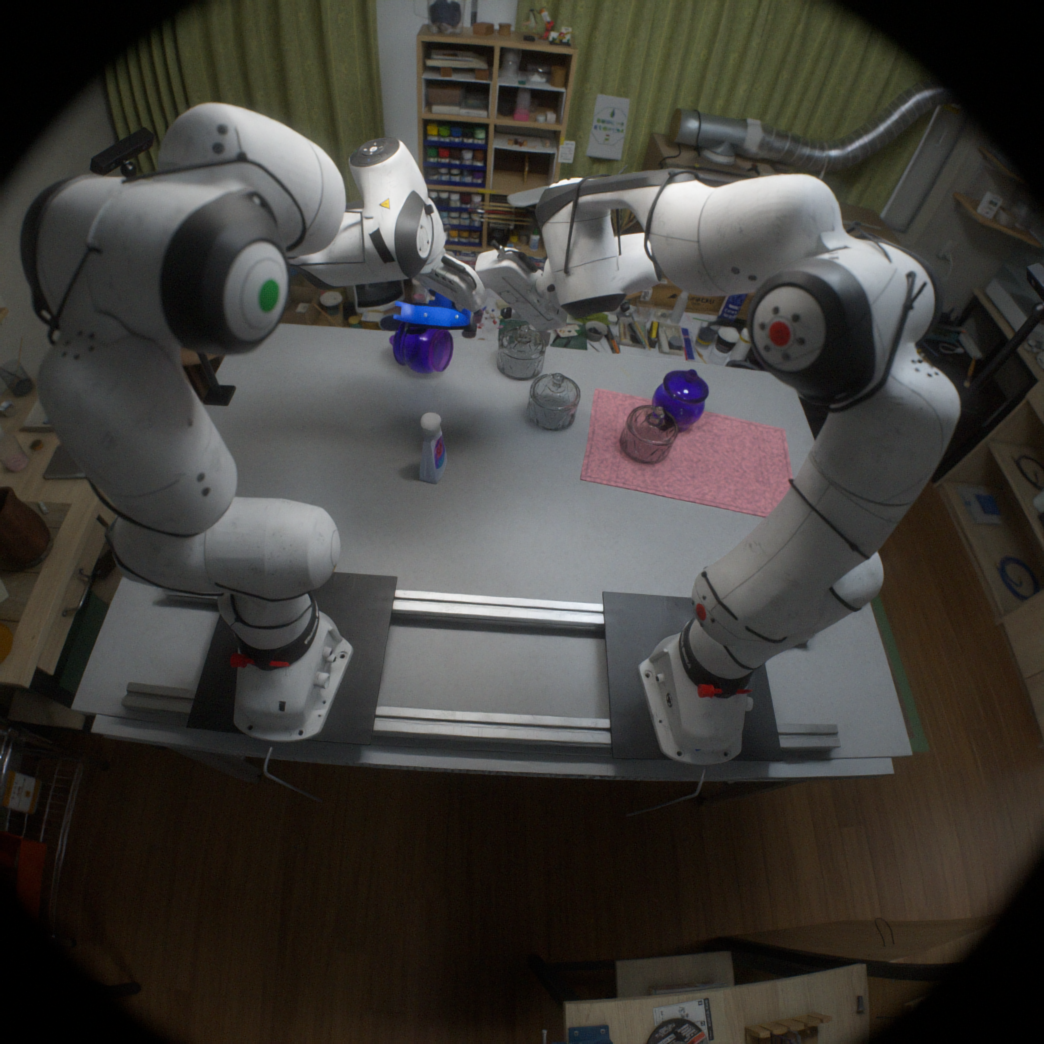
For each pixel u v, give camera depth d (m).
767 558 0.568
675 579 1.078
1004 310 2.140
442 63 1.380
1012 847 1.654
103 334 0.340
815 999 0.850
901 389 0.417
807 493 0.520
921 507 2.506
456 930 1.449
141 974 1.267
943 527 2.452
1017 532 2.408
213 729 0.798
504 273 0.838
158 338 0.360
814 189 0.433
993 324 2.207
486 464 1.190
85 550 1.215
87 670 0.862
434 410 1.262
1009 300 2.106
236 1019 1.251
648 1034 0.814
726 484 1.222
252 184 0.375
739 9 1.443
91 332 0.339
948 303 2.396
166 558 0.513
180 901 1.397
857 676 1.000
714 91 1.641
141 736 0.821
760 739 0.873
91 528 1.214
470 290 0.829
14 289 1.373
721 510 1.185
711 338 1.797
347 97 1.662
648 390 1.373
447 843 1.573
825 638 1.038
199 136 0.346
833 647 1.029
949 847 1.659
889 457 0.438
